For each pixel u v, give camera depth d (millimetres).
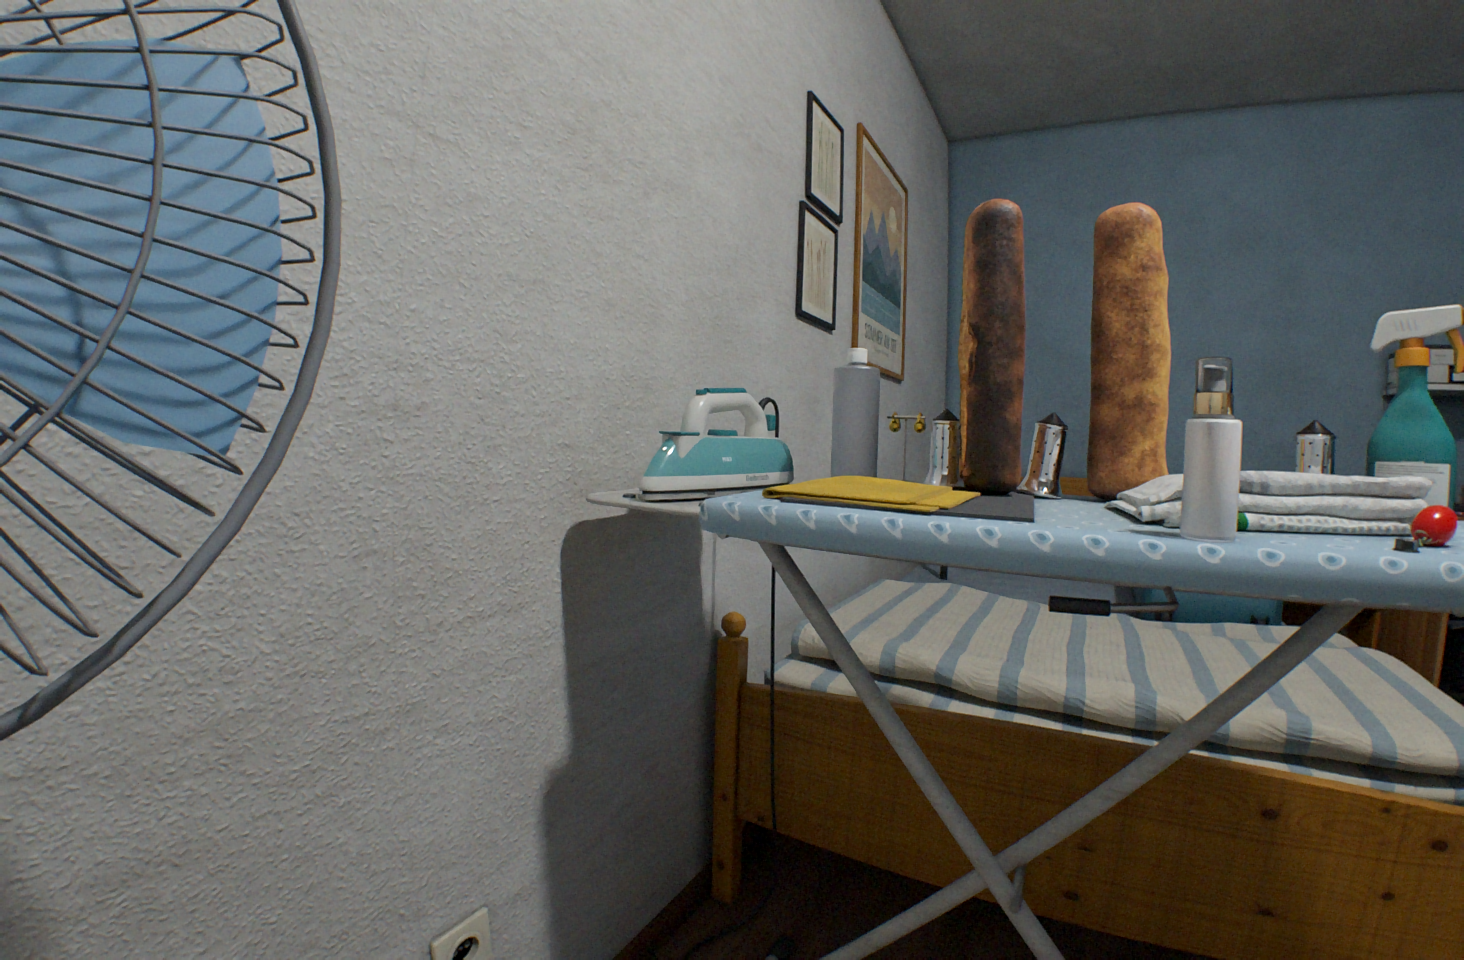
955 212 2898
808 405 1447
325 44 468
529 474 715
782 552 713
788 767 1010
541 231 714
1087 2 1794
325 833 486
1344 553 350
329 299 234
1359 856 604
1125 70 2146
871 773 937
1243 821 677
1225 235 2321
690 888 1032
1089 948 918
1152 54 2020
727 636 1070
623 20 815
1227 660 992
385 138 530
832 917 1028
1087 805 586
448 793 609
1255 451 2268
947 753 878
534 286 710
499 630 677
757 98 1175
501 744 677
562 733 766
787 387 1341
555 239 735
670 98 925
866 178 1762
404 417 569
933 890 1098
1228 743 777
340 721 507
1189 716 806
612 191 821
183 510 399
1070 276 2640
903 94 2154
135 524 156
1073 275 2633
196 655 404
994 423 660
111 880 333
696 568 1044
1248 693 516
